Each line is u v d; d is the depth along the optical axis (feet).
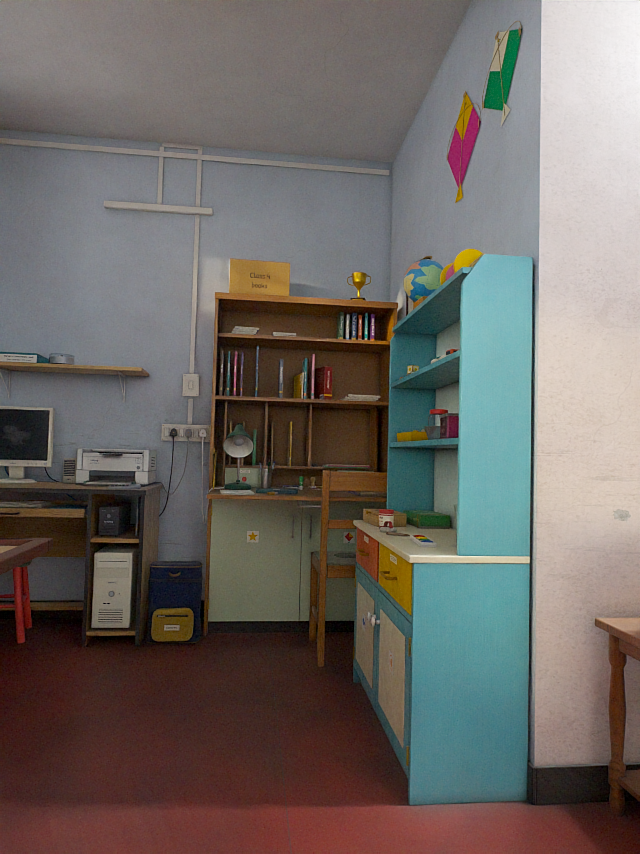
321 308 10.787
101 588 9.206
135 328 11.034
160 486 10.655
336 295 11.503
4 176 10.883
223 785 5.456
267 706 7.187
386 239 11.668
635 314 5.630
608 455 5.535
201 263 11.229
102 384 10.921
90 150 11.045
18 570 9.198
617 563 5.499
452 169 8.062
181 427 10.955
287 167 11.492
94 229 11.027
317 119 10.318
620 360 5.591
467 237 7.442
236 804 5.166
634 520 5.537
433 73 9.001
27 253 10.870
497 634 5.377
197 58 8.803
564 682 5.389
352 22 7.988
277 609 10.033
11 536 10.486
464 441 5.421
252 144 11.211
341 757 6.019
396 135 10.763
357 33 8.193
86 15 7.990
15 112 10.352
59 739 6.235
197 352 11.146
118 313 11.010
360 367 11.427
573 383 5.527
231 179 11.366
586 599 5.448
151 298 11.092
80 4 7.795
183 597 9.426
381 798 5.316
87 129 10.840
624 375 5.589
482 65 7.124
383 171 11.680
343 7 7.725
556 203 5.587
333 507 10.219
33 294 10.850
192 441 11.063
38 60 8.945
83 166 11.055
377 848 4.636
